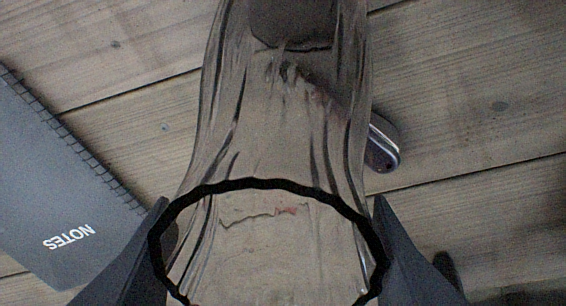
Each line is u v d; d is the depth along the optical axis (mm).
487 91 332
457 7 297
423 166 377
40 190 404
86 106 365
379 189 395
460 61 320
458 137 358
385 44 316
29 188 404
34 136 368
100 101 362
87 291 126
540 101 334
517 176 376
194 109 358
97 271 469
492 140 357
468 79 327
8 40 332
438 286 125
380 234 153
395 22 306
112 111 364
